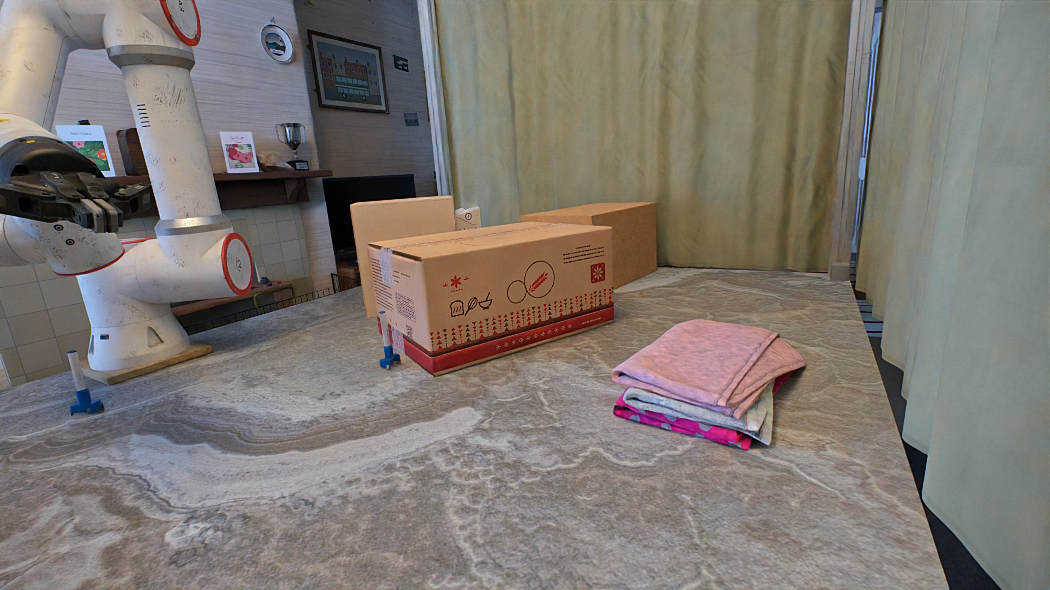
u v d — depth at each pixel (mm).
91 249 606
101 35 723
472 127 1632
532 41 1444
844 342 734
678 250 1360
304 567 370
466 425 567
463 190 1685
